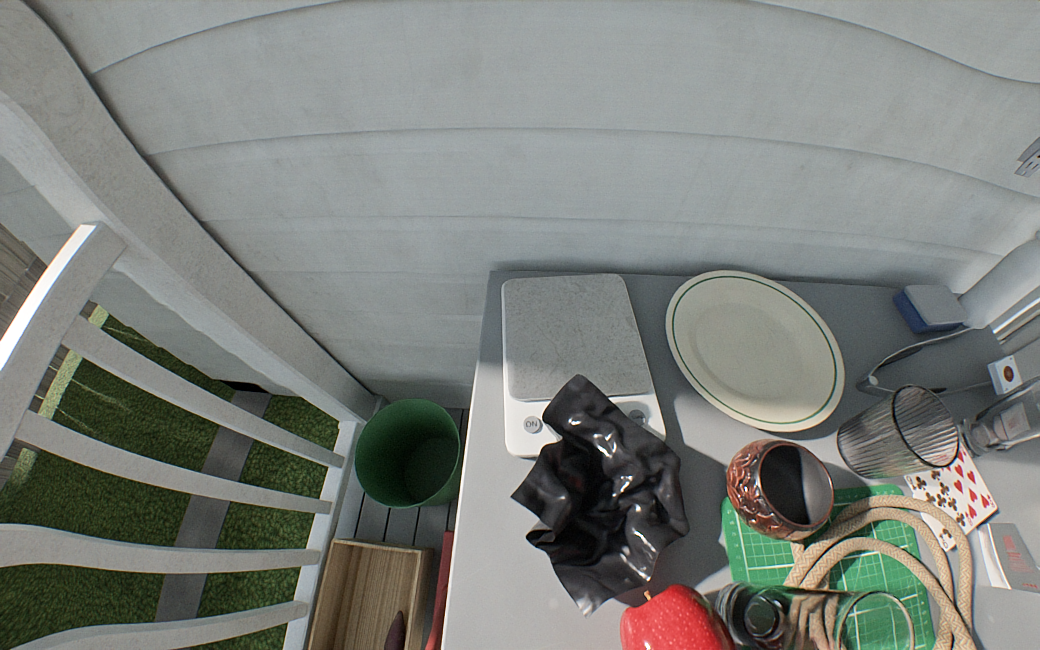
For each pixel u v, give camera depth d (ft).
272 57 0.906
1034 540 0.789
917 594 0.776
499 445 1.139
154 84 0.937
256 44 0.873
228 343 1.868
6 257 2.976
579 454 1.044
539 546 0.876
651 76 0.917
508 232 1.480
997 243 1.192
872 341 1.303
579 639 0.835
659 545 0.831
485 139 1.129
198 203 1.389
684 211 1.304
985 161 0.902
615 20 0.814
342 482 2.874
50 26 0.693
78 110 0.826
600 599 0.786
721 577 0.897
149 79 0.921
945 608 0.699
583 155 1.153
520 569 0.937
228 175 1.271
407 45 0.889
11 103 0.623
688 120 1.007
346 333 2.342
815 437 1.103
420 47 0.893
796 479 0.978
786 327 1.339
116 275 1.918
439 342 2.356
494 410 1.208
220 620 1.556
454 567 0.943
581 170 1.200
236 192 1.340
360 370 2.913
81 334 1.001
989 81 0.697
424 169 1.233
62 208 0.976
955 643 0.667
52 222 1.467
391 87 0.984
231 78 0.949
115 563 1.030
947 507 0.862
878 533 0.904
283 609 2.060
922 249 1.333
